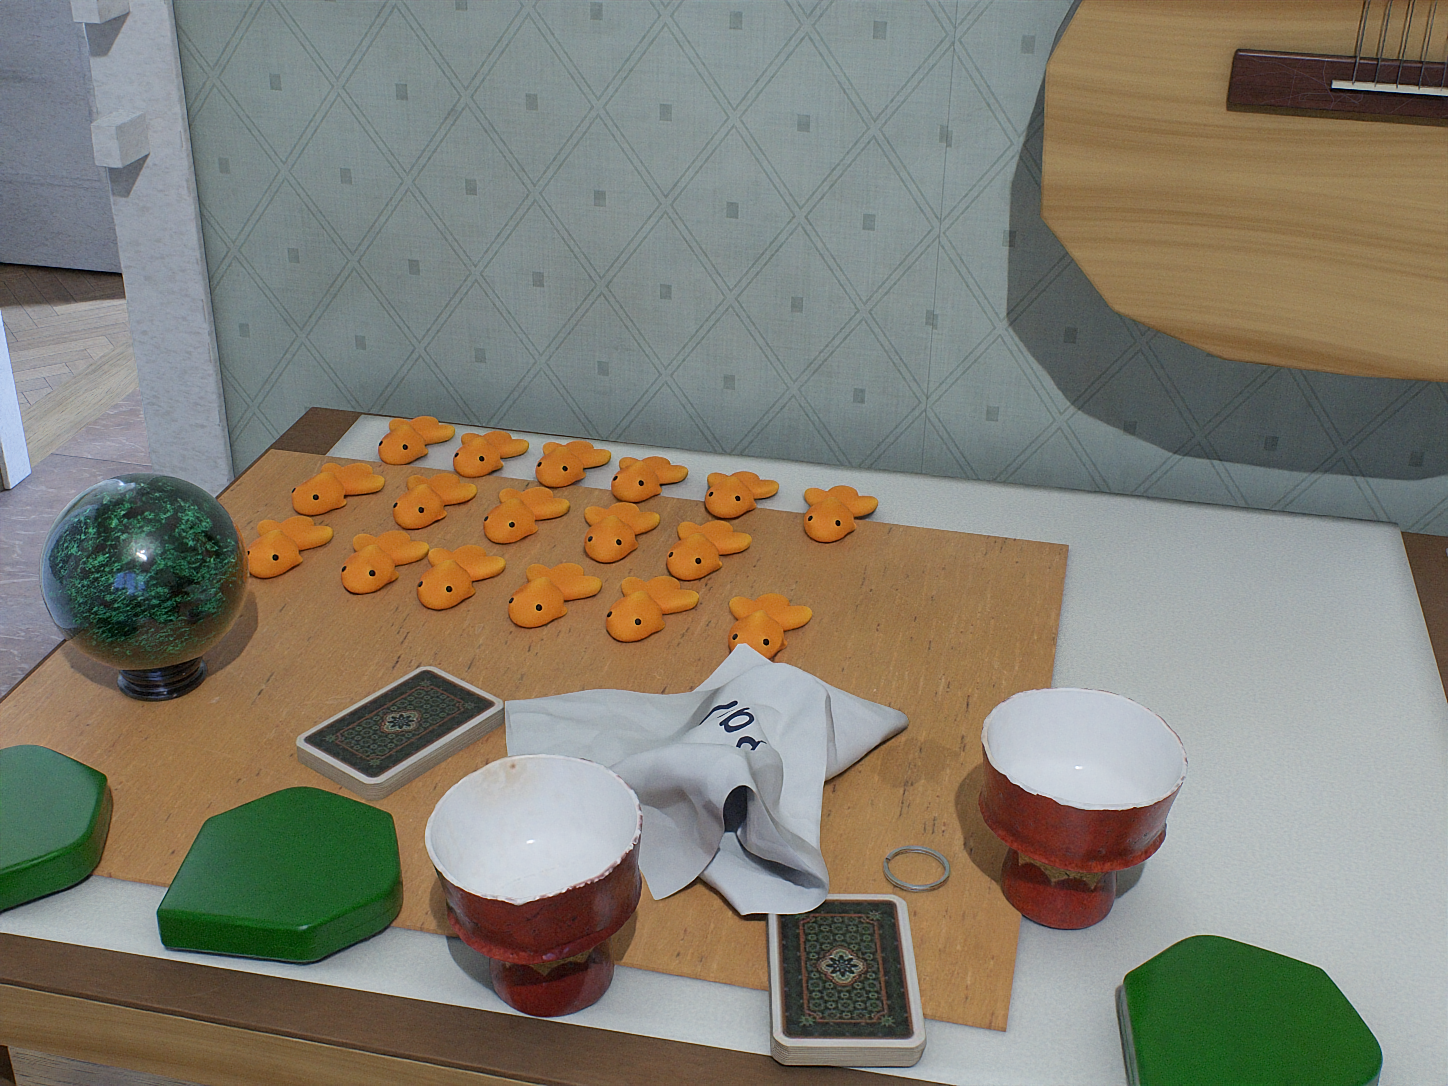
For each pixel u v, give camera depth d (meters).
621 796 0.712
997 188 1.096
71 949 0.747
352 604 0.992
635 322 1.193
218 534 0.872
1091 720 0.782
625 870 0.679
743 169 1.127
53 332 3.449
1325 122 0.915
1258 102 0.910
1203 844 0.821
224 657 0.942
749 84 1.100
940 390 1.166
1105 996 0.732
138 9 1.156
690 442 1.226
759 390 1.196
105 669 0.930
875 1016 0.700
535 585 0.975
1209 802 0.849
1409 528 1.138
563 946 0.678
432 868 0.792
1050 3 1.038
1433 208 0.922
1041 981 0.739
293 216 1.214
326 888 0.746
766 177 1.126
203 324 1.256
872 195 1.116
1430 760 0.883
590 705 0.885
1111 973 0.744
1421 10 0.880
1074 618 0.997
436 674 0.912
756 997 0.728
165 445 1.312
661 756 0.762
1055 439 1.164
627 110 1.126
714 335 1.185
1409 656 0.968
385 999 0.724
